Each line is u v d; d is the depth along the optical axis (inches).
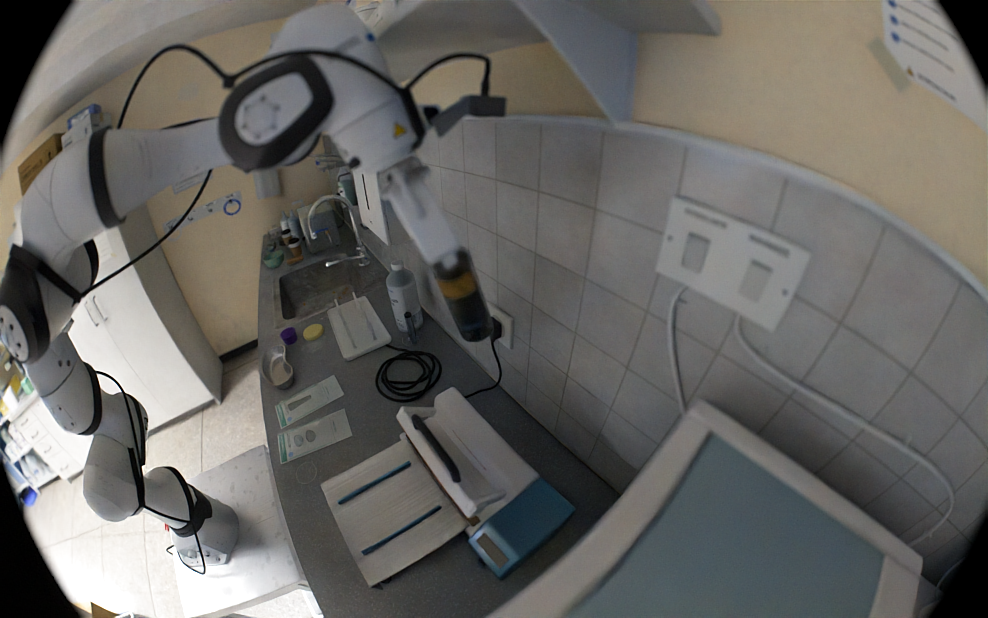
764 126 6.79
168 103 34.20
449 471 15.26
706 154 8.75
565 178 14.52
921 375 3.46
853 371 6.13
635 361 15.27
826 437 7.26
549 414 24.66
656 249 12.08
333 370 30.70
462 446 20.85
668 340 12.81
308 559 14.43
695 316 11.59
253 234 68.61
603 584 5.33
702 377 12.14
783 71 5.27
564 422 23.23
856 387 6.04
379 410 26.81
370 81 8.38
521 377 26.11
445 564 15.92
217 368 68.07
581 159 13.29
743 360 10.20
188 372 50.94
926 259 3.02
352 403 27.23
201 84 38.75
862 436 5.75
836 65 3.62
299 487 19.21
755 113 6.83
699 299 11.19
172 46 3.86
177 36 23.38
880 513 4.21
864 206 4.58
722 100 7.54
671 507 6.84
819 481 5.97
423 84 21.61
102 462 5.23
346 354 32.69
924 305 3.30
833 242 6.04
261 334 35.14
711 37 6.54
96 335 27.56
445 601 13.67
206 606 8.15
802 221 6.78
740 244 8.70
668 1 5.02
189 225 53.30
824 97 4.57
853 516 4.22
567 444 24.05
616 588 5.18
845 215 5.40
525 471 17.80
